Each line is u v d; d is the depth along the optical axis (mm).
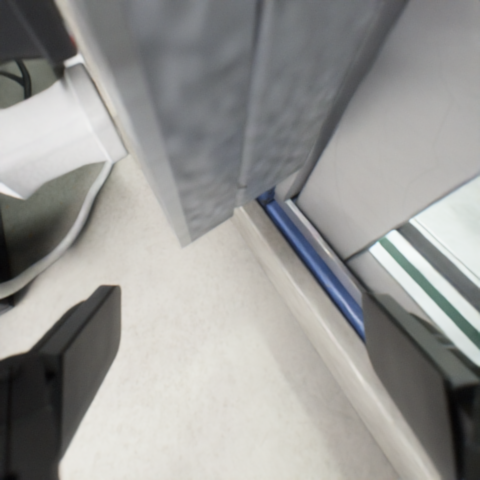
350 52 62
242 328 173
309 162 127
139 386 161
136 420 153
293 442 144
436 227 155
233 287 187
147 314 181
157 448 146
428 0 60
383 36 77
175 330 175
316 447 142
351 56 64
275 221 168
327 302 141
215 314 179
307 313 147
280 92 58
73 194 235
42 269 184
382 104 81
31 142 74
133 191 233
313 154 121
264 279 188
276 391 156
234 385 158
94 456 146
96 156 83
